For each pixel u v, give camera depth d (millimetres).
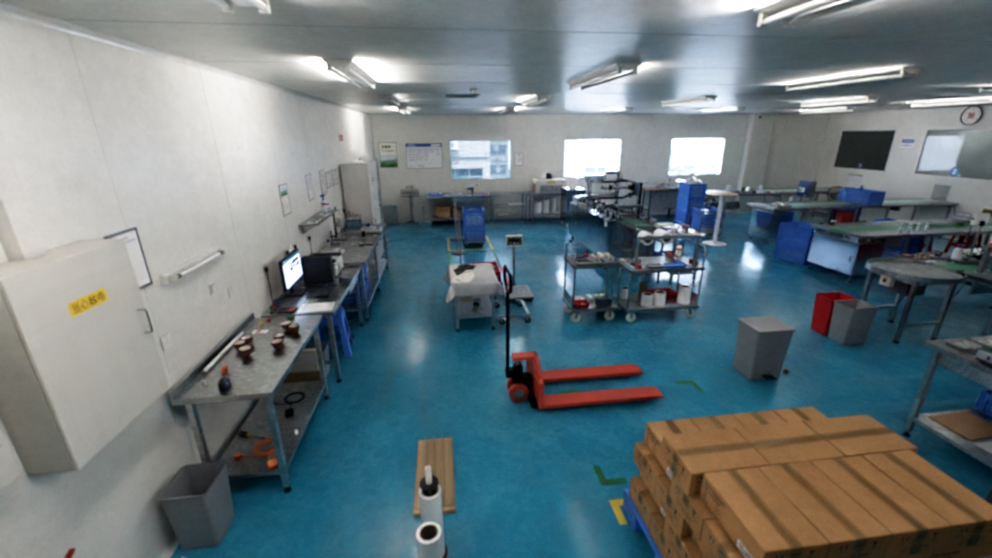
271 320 3535
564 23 2019
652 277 7012
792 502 1763
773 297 6129
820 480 1873
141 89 2428
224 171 3314
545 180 11007
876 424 2229
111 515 2065
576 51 2713
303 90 4967
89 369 1760
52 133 1854
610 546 2456
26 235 1654
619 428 3436
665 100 6914
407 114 10670
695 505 1910
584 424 3486
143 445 2301
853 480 1872
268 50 2611
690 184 10522
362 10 1784
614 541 2486
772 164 12426
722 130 11896
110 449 2079
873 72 3719
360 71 3353
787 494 1802
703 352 4612
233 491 2854
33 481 1693
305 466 3065
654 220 7278
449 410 3675
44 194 1802
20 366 1529
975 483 2876
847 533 1626
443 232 10325
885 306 5209
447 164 11197
